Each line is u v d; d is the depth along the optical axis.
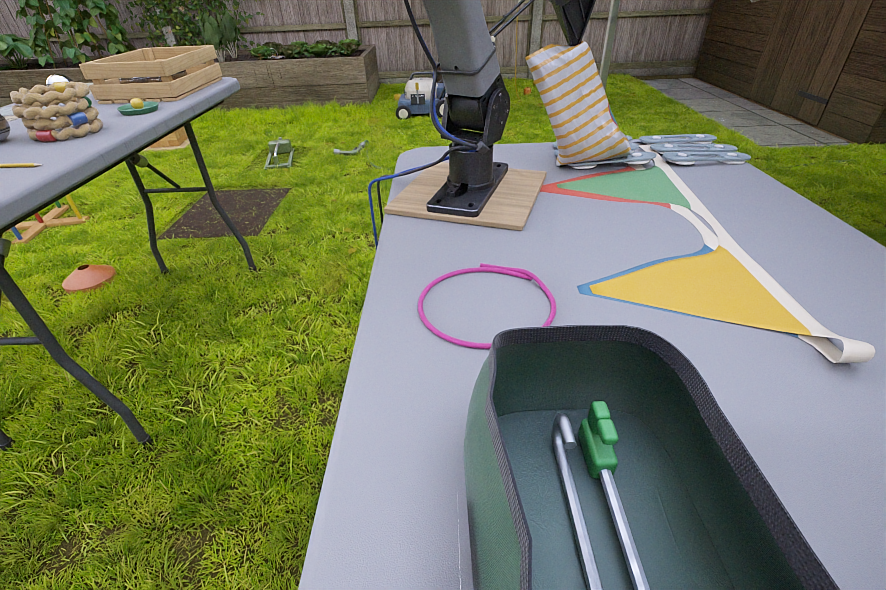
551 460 0.300
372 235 2.135
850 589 0.237
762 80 3.808
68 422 1.265
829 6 3.129
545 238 0.559
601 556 0.250
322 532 0.272
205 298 1.730
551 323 0.424
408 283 0.488
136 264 1.970
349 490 0.293
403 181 0.731
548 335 0.289
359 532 0.271
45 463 1.168
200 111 1.329
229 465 1.152
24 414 1.310
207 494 1.089
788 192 0.644
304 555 0.942
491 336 0.412
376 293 0.475
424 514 0.279
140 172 2.960
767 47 3.737
